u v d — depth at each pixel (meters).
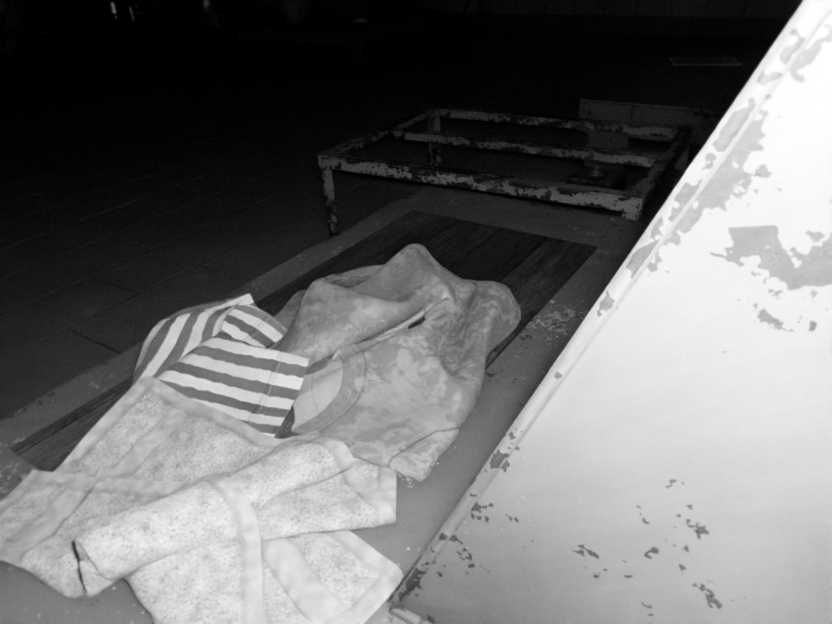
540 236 0.791
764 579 0.210
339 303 0.548
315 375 0.543
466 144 1.321
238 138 2.115
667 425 0.204
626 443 0.216
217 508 0.362
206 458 0.451
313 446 0.421
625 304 0.193
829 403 0.172
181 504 0.359
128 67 3.629
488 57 3.409
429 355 0.501
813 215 0.154
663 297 0.185
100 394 0.541
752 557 0.209
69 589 0.366
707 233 0.170
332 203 1.268
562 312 0.629
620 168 1.486
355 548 0.385
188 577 0.350
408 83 2.850
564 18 4.066
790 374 0.175
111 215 1.523
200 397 0.505
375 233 0.821
